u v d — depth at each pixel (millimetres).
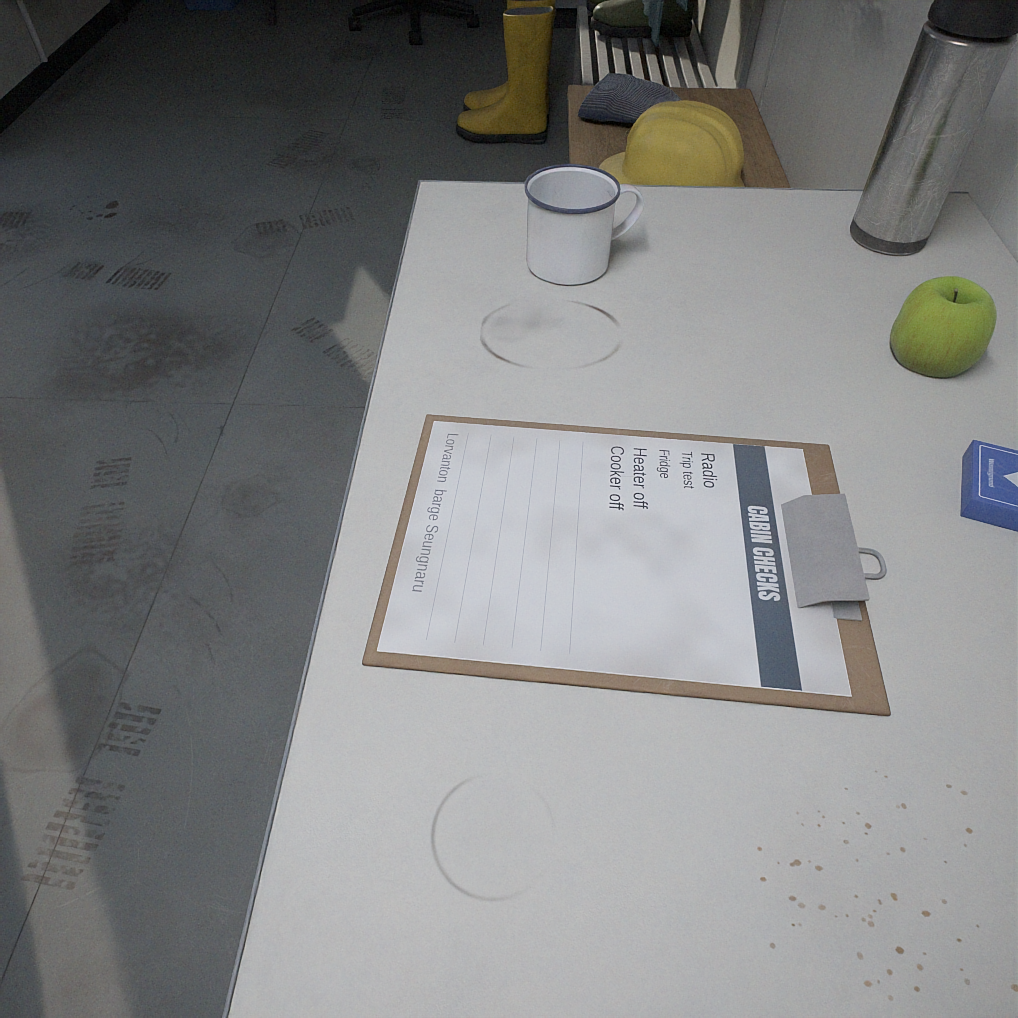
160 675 1292
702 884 398
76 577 1421
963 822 419
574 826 416
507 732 451
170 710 1251
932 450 604
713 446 599
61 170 2443
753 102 1731
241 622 1360
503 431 609
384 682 472
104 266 2090
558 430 610
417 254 784
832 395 646
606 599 506
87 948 1029
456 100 2805
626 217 833
